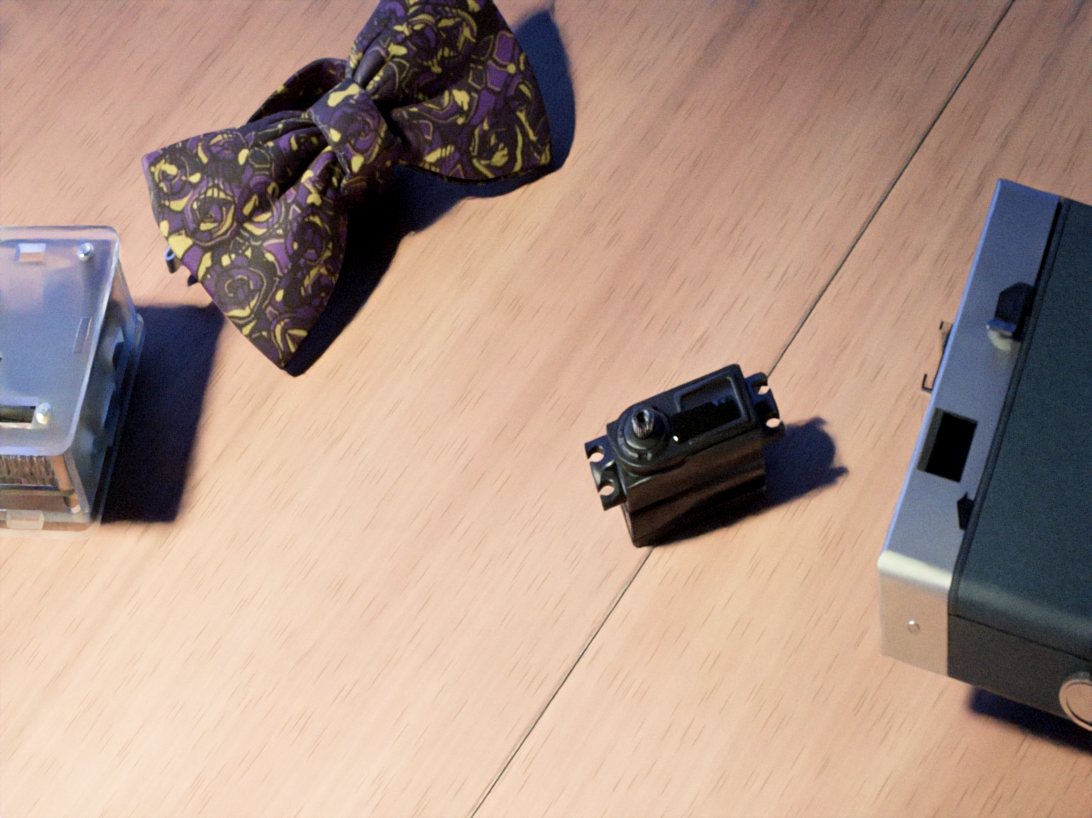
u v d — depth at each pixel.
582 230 0.782
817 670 0.687
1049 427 0.640
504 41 0.800
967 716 0.669
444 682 0.714
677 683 0.696
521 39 0.828
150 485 0.773
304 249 0.778
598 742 0.693
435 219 0.799
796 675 0.688
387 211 0.805
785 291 0.753
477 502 0.742
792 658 0.691
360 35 0.796
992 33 0.784
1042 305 0.659
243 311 0.777
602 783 0.686
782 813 0.668
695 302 0.759
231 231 0.781
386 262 0.795
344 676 0.723
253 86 0.846
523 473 0.743
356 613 0.733
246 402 0.780
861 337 0.738
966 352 0.657
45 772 0.731
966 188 0.756
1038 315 0.658
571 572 0.722
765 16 0.809
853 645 0.688
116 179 0.840
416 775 0.701
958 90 0.775
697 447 0.701
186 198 0.782
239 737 0.721
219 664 0.735
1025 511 0.629
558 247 0.781
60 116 0.861
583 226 0.783
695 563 0.713
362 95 0.786
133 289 0.814
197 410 0.783
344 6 0.855
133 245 0.824
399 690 0.716
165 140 0.844
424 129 0.788
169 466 0.775
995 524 0.630
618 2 0.827
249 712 0.725
